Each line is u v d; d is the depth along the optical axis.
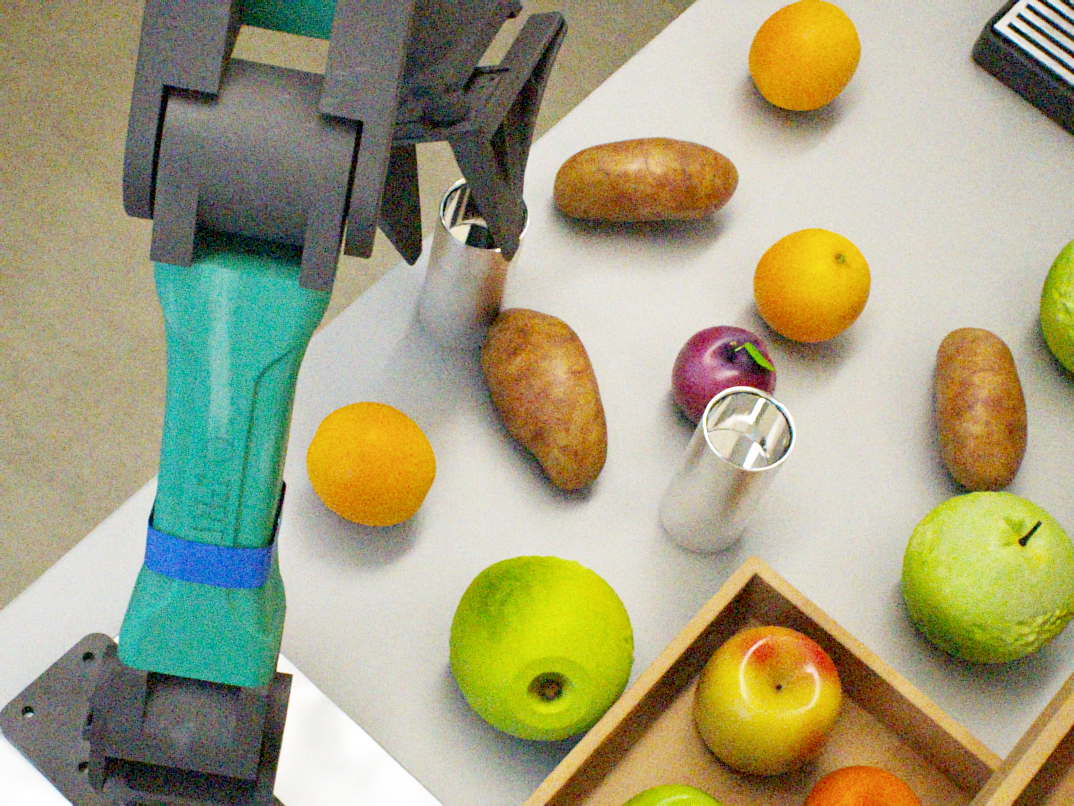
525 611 0.924
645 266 1.128
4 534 1.966
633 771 0.970
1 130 2.183
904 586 1.020
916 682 1.032
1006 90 1.224
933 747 0.977
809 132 1.188
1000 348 1.077
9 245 2.118
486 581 0.948
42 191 2.154
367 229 0.673
